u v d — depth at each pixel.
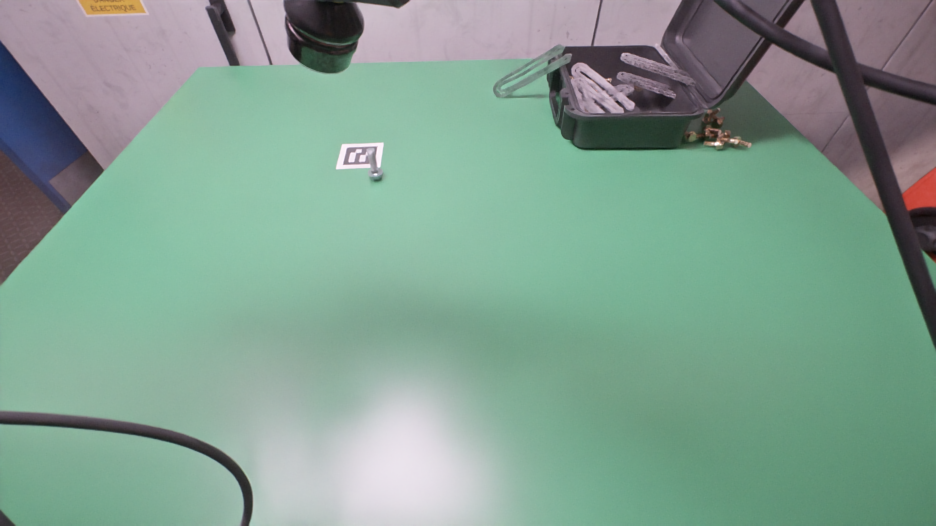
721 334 0.460
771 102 1.174
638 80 0.740
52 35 0.964
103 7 0.927
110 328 0.476
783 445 0.382
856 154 1.322
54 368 0.444
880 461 0.372
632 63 0.716
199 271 0.532
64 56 0.999
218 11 0.913
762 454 0.377
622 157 0.684
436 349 0.453
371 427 0.398
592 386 0.422
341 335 0.466
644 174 0.653
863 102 0.118
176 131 0.755
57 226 0.591
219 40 0.945
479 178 0.652
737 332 0.462
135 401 0.418
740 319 0.473
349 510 0.352
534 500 0.355
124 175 0.669
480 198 0.620
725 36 0.669
